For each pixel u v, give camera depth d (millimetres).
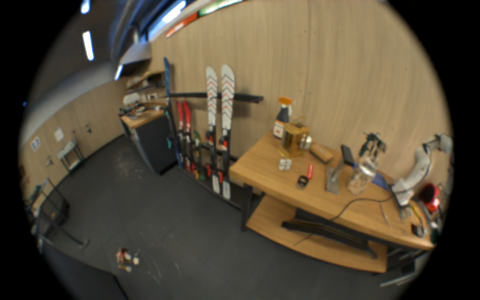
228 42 609
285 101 569
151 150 1392
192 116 1278
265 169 500
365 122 414
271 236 833
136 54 895
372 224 222
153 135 1349
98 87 1662
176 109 1397
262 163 531
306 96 575
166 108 1210
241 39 556
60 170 1000
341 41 265
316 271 634
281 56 516
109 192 1284
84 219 742
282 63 540
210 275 710
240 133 1021
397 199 220
